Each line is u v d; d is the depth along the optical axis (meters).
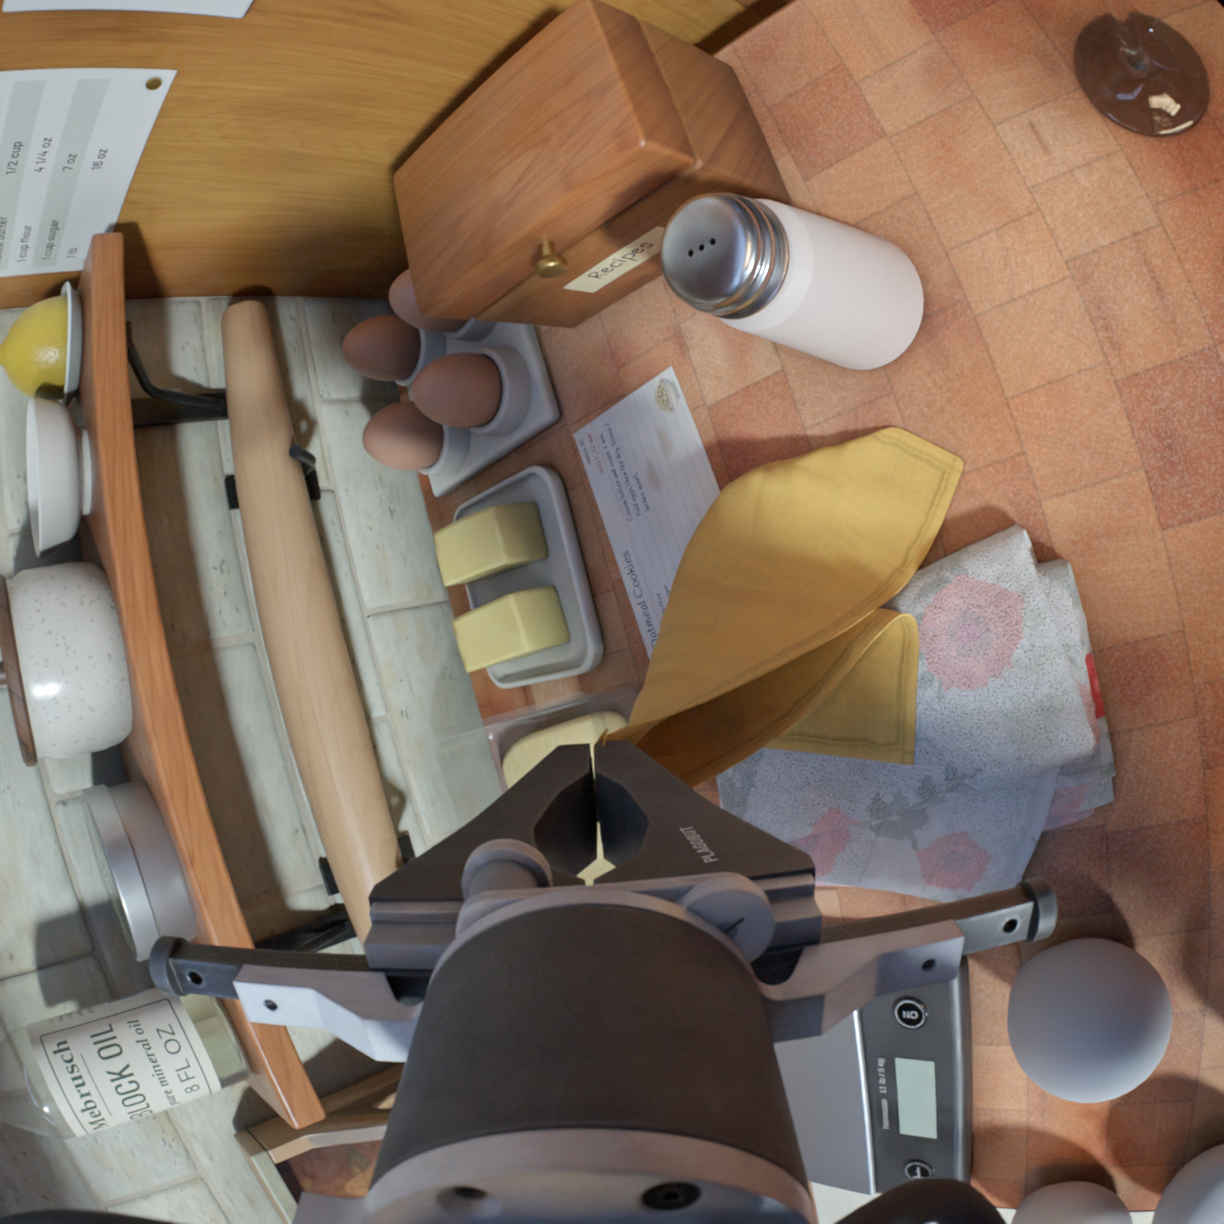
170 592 0.423
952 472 0.277
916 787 0.272
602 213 0.284
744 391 0.341
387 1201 0.064
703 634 0.284
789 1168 0.070
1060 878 0.262
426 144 0.322
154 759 0.300
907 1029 0.301
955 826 0.278
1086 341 0.227
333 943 0.431
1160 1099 0.220
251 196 0.384
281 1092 0.292
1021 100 0.215
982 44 0.217
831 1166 0.334
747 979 0.109
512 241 0.293
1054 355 0.237
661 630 0.308
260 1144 0.339
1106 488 0.233
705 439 0.361
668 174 0.261
